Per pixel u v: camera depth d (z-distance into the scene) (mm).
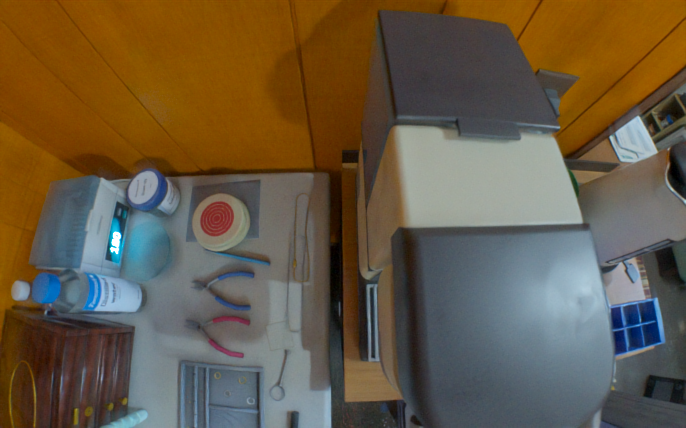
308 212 489
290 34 252
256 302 432
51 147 399
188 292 435
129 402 360
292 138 435
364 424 945
